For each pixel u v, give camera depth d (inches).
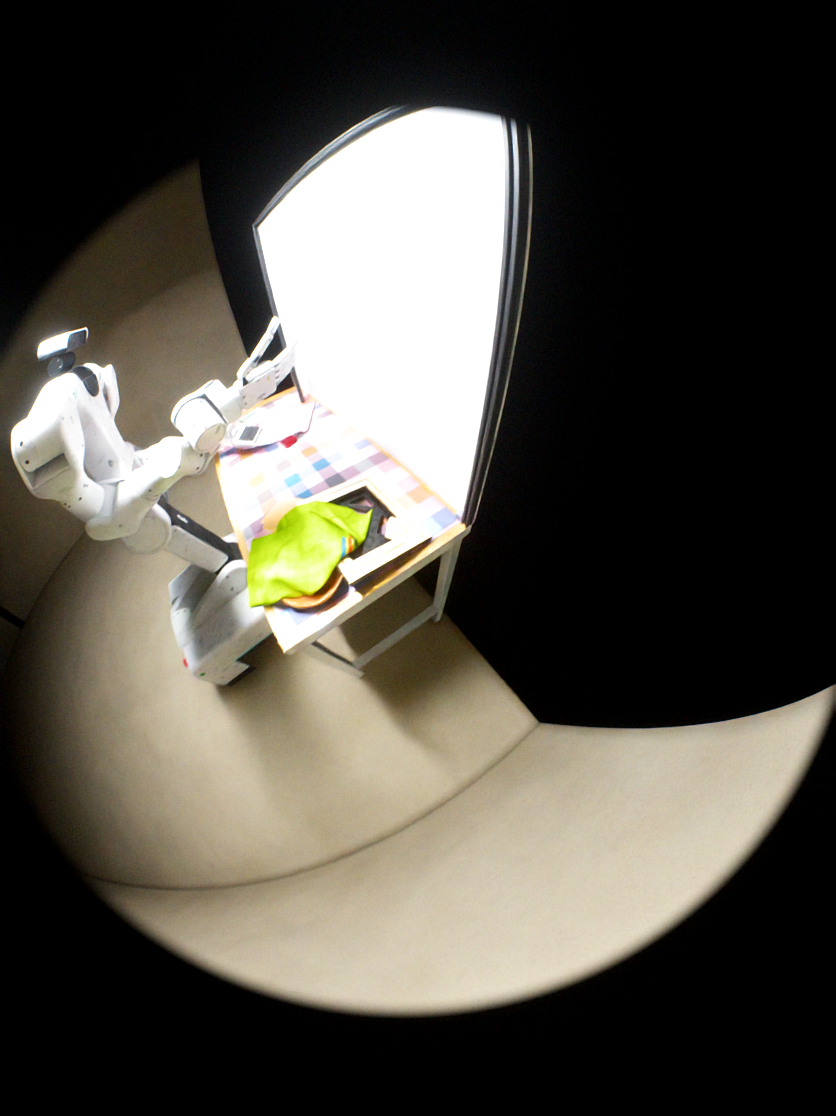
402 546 21.17
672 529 8.92
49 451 5.51
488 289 8.36
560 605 20.21
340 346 22.53
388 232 8.39
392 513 23.30
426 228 6.99
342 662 30.73
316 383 34.32
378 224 8.08
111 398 14.10
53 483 6.93
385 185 4.81
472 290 8.99
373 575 21.22
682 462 6.99
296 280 19.01
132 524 15.48
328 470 27.94
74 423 7.01
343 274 14.05
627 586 13.16
